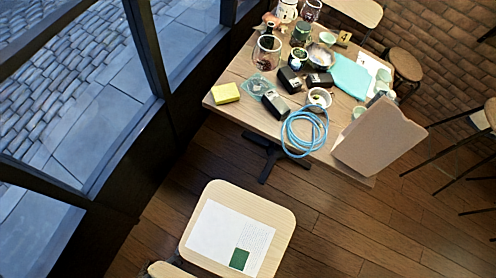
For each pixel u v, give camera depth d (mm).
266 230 914
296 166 1516
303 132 756
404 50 1418
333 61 845
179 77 971
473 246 1394
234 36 1262
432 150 1701
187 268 1208
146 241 1238
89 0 383
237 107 766
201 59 1021
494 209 1254
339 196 1465
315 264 1283
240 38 1365
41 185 469
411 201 1498
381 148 593
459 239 1408
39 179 456
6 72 303
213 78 1320
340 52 930
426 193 1536
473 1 997
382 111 519
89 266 911
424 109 1786
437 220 1456
